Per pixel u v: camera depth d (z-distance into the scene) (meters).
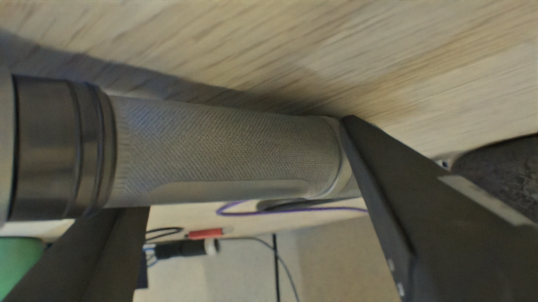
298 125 0.125
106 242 0.097
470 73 0.126
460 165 0.240
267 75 0.112
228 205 0.317
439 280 0.065
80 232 0.100
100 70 0.098
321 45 0.100
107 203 0.091
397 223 0.080
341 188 0.137
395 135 0.187
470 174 0.231
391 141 0.107
